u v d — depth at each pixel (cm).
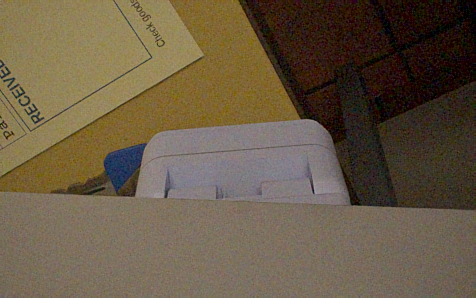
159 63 28.4
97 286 5.7
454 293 5.7
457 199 71.5
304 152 12.6
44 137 29.9
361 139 78.8
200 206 7.7
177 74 28.6
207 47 28.2
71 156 30.2
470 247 6.7
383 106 101.5
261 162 12.6
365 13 102.4
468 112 86.7
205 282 5.8
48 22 28.2
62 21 28.1
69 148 30.1
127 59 28.5
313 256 6.4
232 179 12.7
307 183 12.0
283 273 6.0
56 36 28.3
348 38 103.8
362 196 67.6
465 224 7.3
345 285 5.8
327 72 105.7
